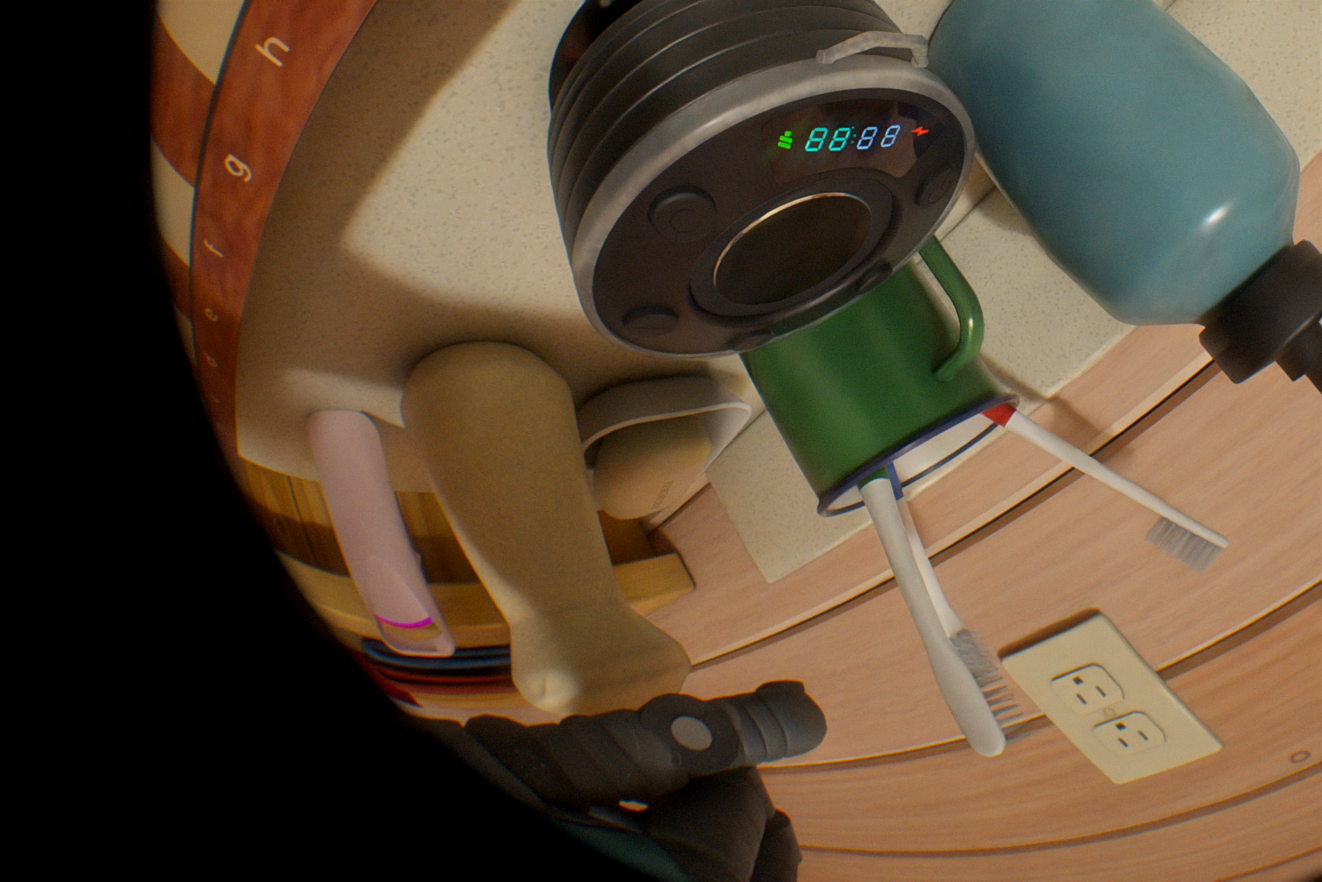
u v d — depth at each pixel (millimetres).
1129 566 250
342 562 155
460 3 103
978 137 192
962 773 249
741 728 66
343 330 121
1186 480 250
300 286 101
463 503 126
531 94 129
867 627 305
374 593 88
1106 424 274
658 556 371
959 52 191
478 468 134
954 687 125
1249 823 159
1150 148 156
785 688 80
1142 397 269
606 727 51
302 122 52
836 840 263
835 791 280
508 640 262
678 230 103
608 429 211
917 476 242
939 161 142
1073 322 274
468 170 129
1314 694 185
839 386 193
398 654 157
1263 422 241
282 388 105
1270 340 147
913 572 154
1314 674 190
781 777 303
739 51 105
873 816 260
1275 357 148
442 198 127
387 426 156
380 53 94
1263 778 174
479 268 150
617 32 111
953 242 310
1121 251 158
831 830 268
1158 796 195
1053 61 173
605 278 104
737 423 281
